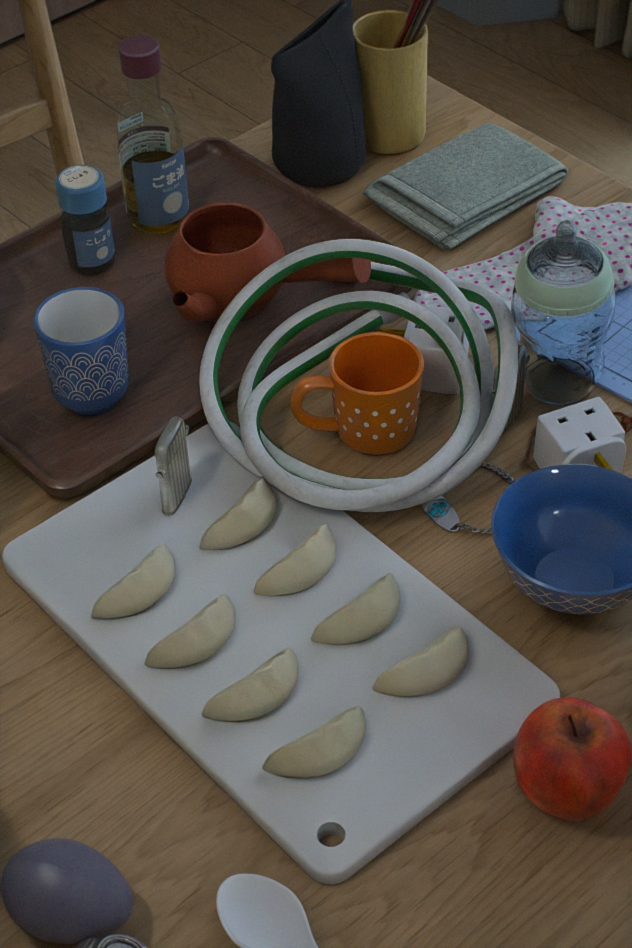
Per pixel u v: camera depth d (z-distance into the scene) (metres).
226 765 1.057
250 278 1.330
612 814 1.040
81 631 1.137
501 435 1.279
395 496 1.186
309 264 1.307
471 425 1.221
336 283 1.402
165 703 1.093
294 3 3.129
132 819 1.048
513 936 0.983
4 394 1.317
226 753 1.064
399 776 1.048
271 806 1.035
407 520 1.219
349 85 1.457
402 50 1.464
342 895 1.006
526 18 3.057
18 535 1.220
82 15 3.122
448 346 1.266
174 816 1.048
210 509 1.214
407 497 1.201
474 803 1.048
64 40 3.061
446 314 1.310
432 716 1.079
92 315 1.292
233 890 0.999
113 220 1.472
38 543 1.195
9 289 1.409
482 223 1.450
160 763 1.077
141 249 1.442
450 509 1.214
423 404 1.305
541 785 1.001
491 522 1.131
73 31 3.082
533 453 1.264
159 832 1.040
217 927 0.993
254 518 1.183
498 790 1.055
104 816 1.050
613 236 1.399
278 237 1.448
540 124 2.827
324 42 1.431
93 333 1.304
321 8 3.114
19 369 1.337
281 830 1.023
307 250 1.301
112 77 2.969
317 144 1.461
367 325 1.301
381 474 1.253
